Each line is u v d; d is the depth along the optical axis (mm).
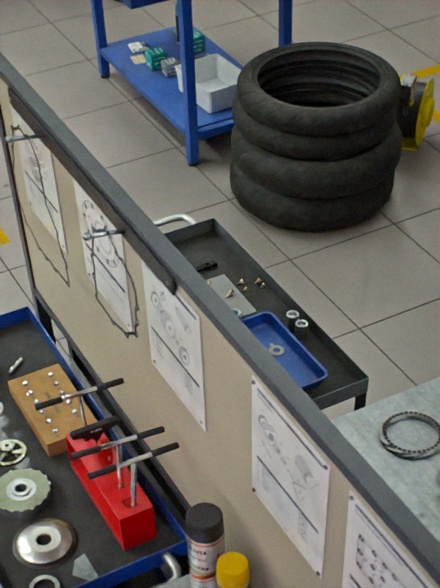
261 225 4380
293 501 1738
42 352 2714
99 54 5172
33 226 2606
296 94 4472
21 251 4289
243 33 5569
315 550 1733
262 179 4181
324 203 4222
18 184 2583
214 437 1981
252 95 4052
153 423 2312
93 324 2449
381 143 4185
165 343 2020
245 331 1704
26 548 2262
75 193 2176
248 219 4414
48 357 2701
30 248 2720
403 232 4329
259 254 4244
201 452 2086
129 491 2248
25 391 2555
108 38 5561
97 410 2520
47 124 2161
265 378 1638
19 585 2212
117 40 5543
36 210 2508
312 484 1640
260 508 1901
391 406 2441
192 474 2195
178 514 2680
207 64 4853
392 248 4253
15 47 5511
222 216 4430
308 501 1681
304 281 4118
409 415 2407
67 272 2279
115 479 2272
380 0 5807
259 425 1747
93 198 2052
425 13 5687
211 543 1979
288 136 4047
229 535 2126
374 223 4374
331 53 4386
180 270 1817
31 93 2249
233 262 2959
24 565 2247
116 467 2106
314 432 1549
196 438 2081
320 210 4226
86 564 2244
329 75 4483
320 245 4277
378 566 1536
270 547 1932
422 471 2302
